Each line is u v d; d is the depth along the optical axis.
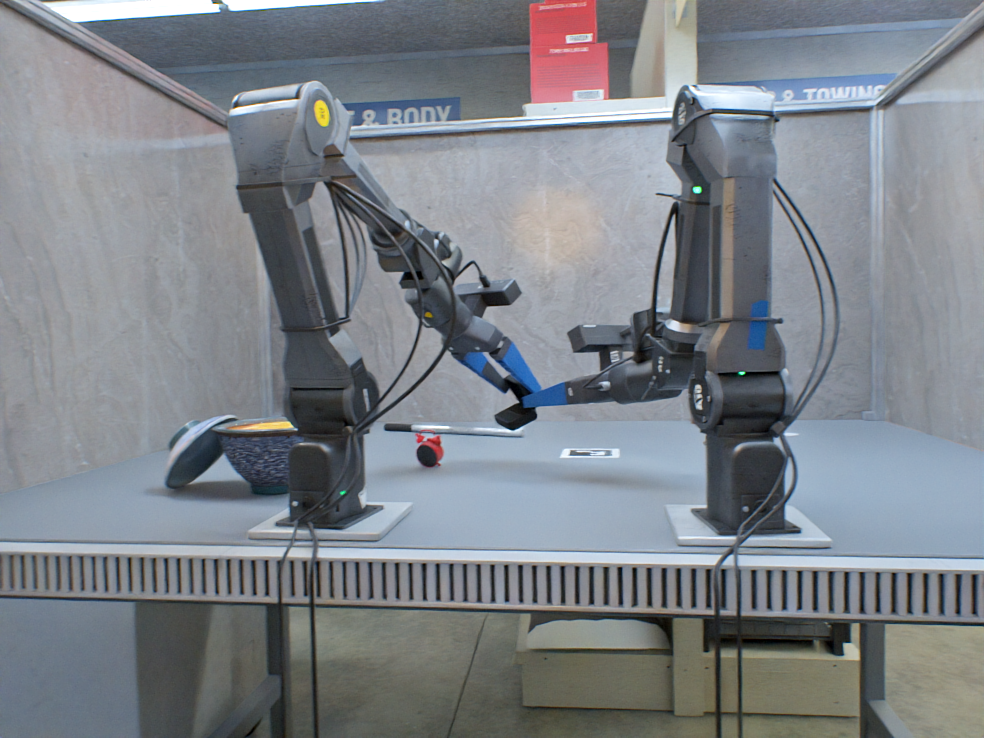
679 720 1.972
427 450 1.146
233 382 1.664
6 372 1.026
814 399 1.649
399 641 2.522
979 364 1.207
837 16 4.384
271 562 0.711
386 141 1.753
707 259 0.833
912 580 0.637
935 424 1.369
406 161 1.749
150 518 0.858
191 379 1.492
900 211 1.511
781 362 0.736
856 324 1.631
